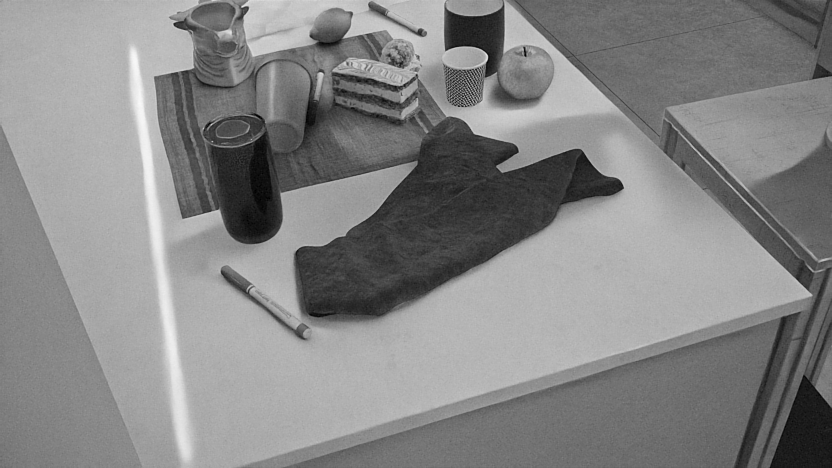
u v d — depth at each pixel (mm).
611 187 934
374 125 1082
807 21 3114
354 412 719
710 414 894
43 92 1202
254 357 776
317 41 1284
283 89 1037
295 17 1345
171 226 939
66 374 437
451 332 788
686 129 1150
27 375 363
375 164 1012
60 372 425
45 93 1199
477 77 1082
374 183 983
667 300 806
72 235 935
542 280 837
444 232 882
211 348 788
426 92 1142
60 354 434
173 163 1037
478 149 983
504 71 1087
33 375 373
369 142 1051
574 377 756
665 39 3202
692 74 2981
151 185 1004
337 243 864
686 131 1150
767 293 806
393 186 976
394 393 733
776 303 795
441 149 981
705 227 888
